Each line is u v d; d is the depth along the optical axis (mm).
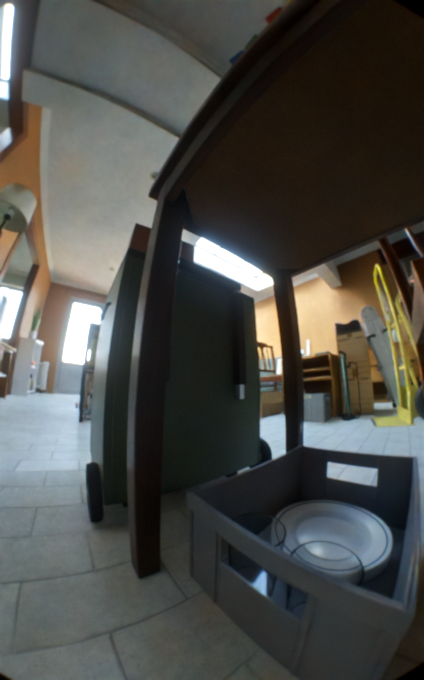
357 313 2606
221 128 182
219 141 200
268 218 342
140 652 62
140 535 176
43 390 2985
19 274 2998
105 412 320
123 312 382
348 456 288
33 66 387
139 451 204
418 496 113
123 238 2539
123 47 441
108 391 332
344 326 1592
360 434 804
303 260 463
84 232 2327
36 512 240
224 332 545
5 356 1234
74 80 557
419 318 230
